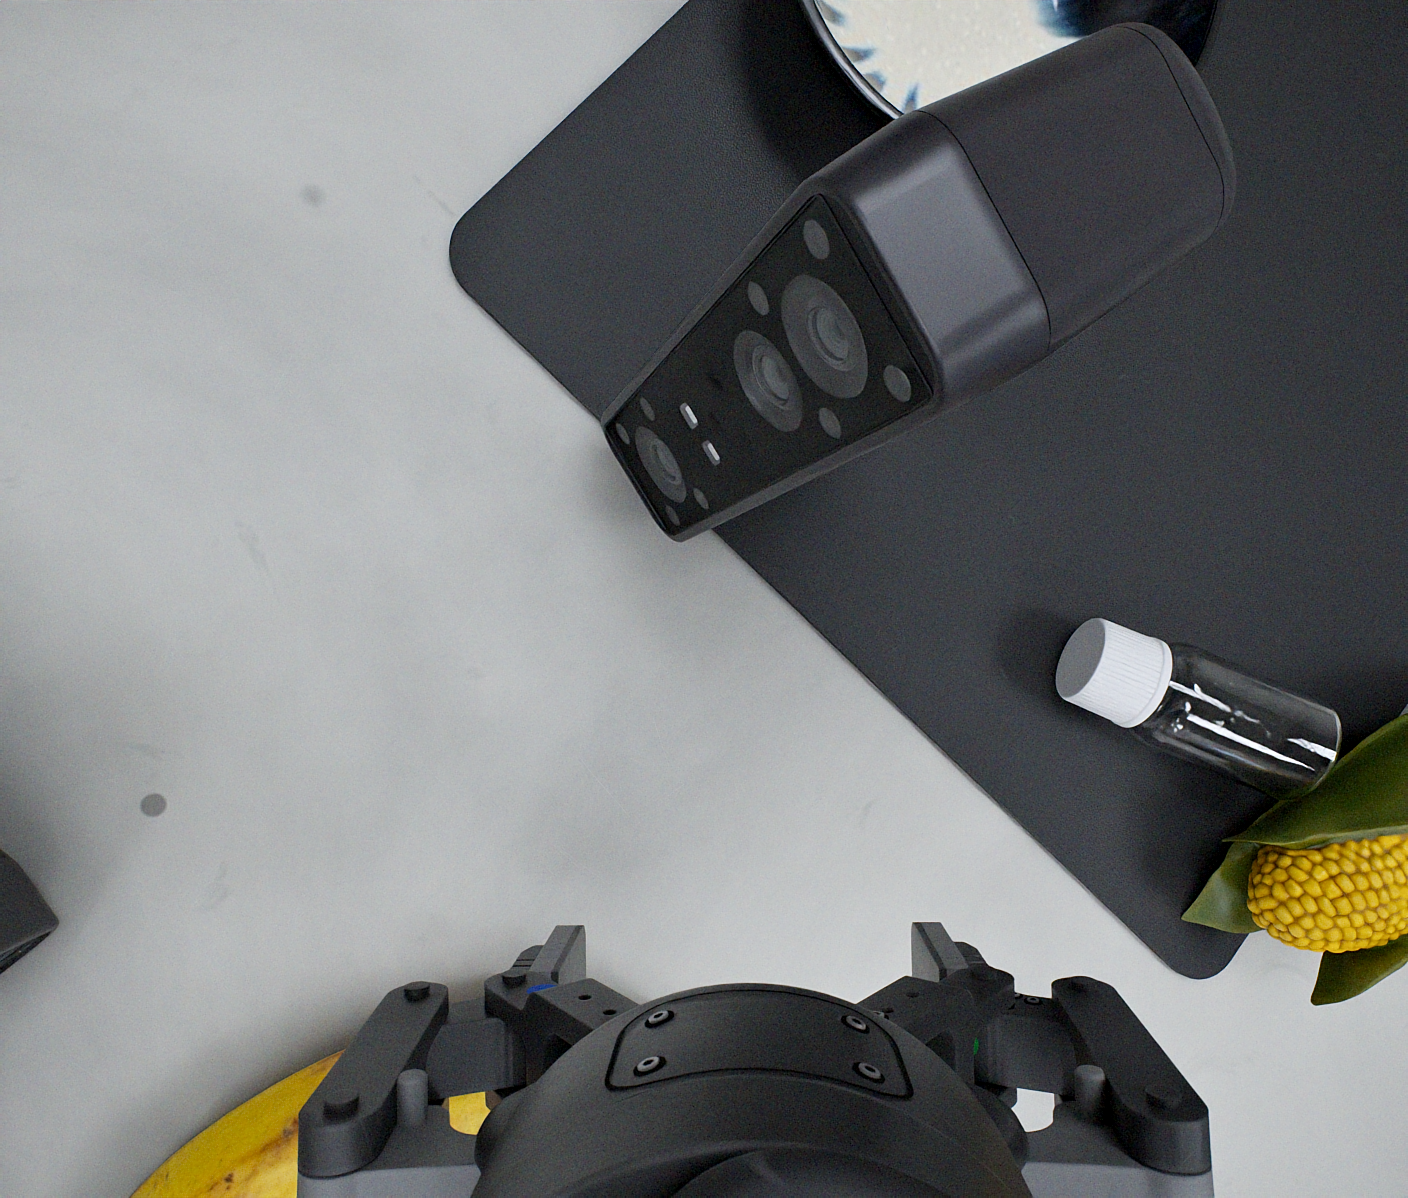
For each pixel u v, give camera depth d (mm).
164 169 294
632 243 326
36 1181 278
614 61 330
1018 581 358
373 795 302
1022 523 359
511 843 312
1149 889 367
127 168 292
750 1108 103
